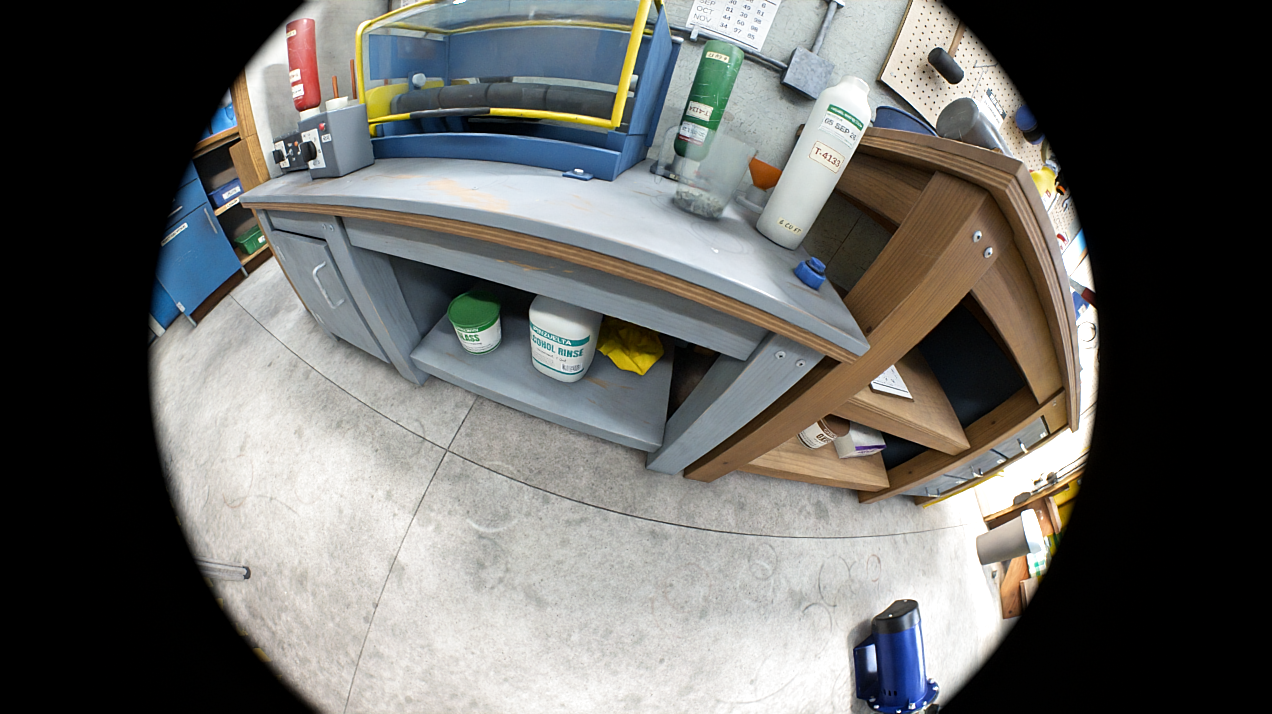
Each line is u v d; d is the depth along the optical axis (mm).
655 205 313
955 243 132
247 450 319
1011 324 144
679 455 590
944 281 163
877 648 299
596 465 684
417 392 673
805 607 476
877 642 311
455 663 278
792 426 416
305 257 348
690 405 520
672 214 303
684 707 290
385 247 320
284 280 748
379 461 514
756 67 391
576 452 695
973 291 157
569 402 636
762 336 307
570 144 318
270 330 576
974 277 140
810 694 279
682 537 596
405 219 233
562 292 327
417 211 222
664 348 832
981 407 395
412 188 233
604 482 658
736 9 285
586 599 456
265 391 449
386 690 165
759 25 302
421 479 530
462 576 419
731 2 273
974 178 89
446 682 239
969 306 460
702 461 628
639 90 264
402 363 601
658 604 473
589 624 418
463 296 617
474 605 384
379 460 515
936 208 149
